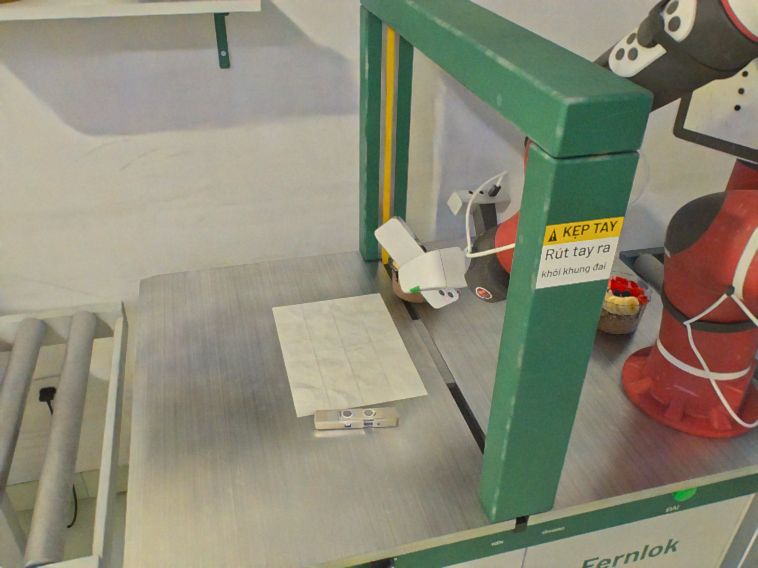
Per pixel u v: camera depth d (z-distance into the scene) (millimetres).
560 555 1055
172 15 1247
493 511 843
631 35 672
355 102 1430
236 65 1325
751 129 840
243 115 1382
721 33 590
